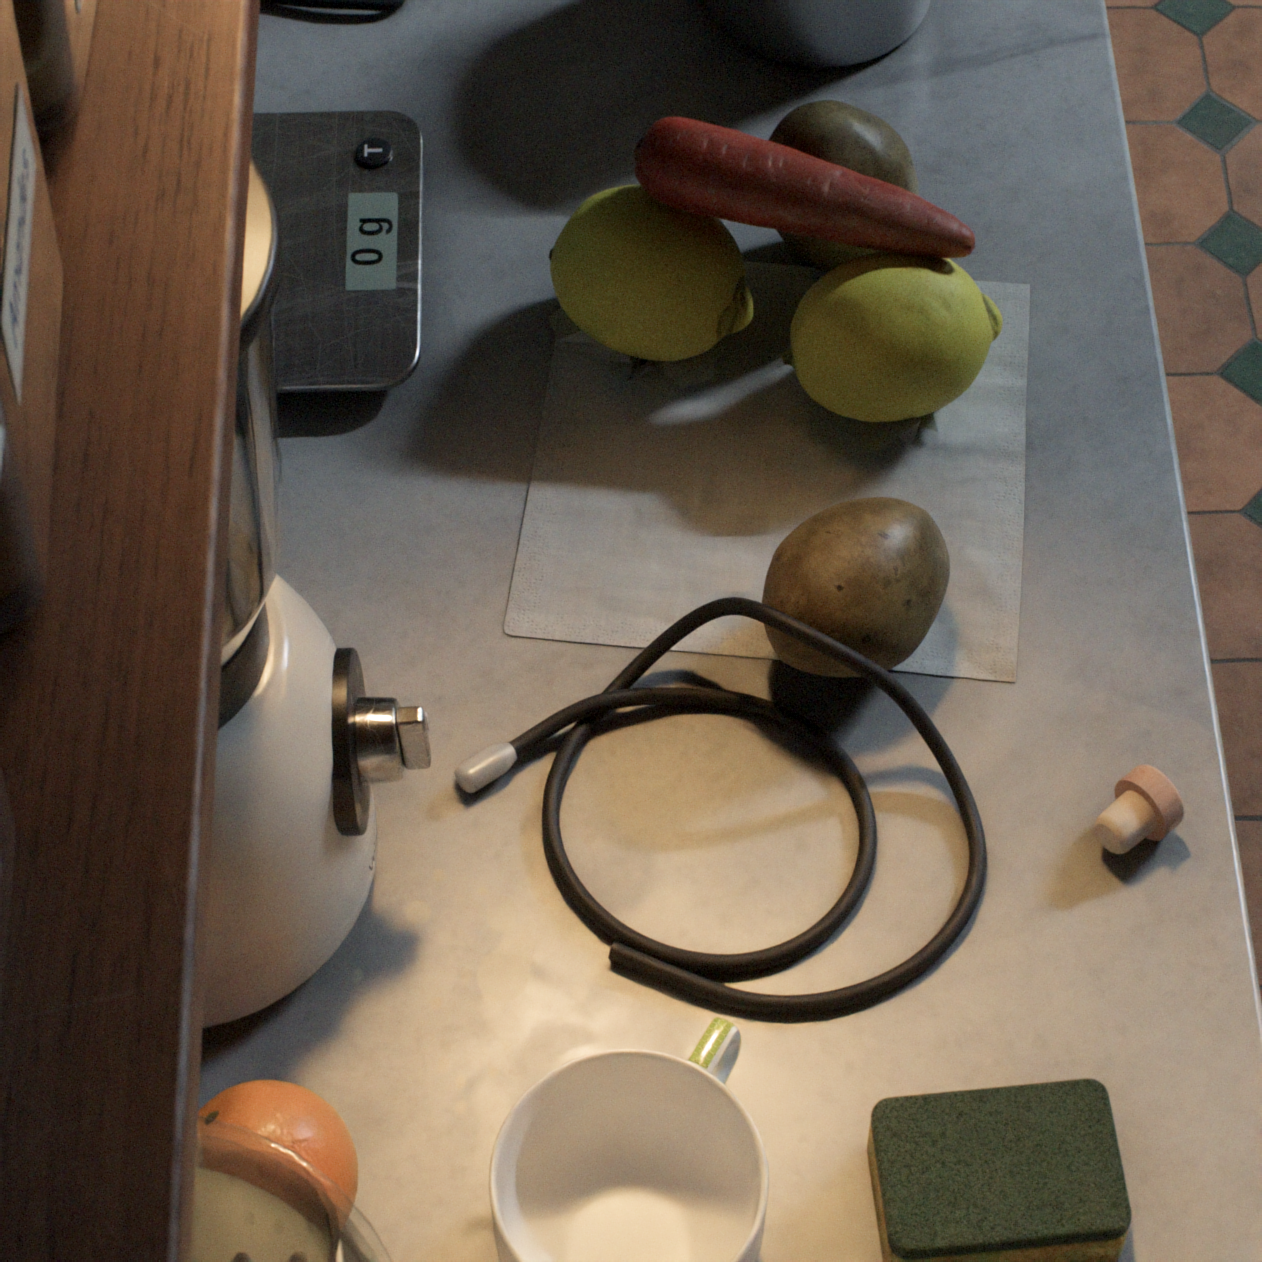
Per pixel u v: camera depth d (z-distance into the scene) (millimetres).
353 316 1524
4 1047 734
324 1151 1233
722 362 1531
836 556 1377
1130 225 1583
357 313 1526
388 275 1538
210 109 901
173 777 776
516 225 1581
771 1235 1280
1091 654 1438
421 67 1643
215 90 905
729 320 1501
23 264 782
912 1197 1254
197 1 925
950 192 1594
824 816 1390
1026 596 1456
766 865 1376
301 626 1273
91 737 782
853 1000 1333
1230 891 1369
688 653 1438
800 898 1367
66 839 766
